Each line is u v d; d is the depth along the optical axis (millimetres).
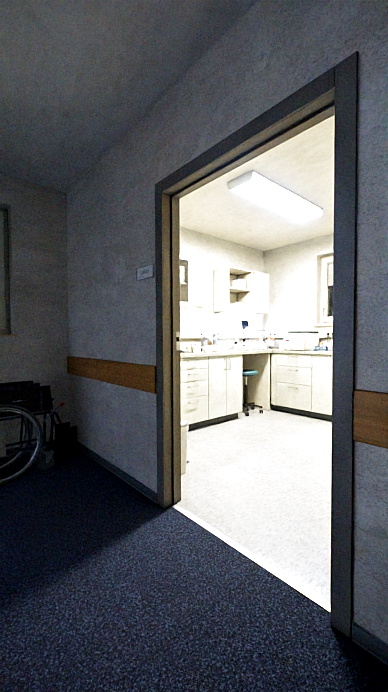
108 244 2501
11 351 2881
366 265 1062
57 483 2326
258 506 1999
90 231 2757
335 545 1152
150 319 2068
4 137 2297
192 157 1718
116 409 2460
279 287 5137
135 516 1892
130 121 2132
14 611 1237
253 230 4313
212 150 1585
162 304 1943
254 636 1130
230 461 2727
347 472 1113
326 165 2687
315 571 1443
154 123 1984
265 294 4843
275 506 1998
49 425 3113
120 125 2172
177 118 1809
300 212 3481
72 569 1461
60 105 1983
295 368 4282
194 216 3807
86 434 2925
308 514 1907
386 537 1034
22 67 1704
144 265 2108
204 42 1564
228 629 1157
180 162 1797
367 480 1075
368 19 1041
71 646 1096
